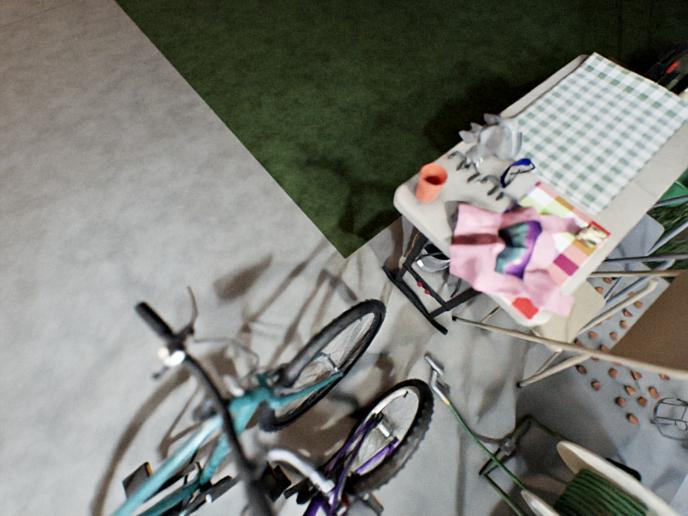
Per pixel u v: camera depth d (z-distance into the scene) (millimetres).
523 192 878
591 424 1252
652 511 795
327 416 1274
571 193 869
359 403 1294
